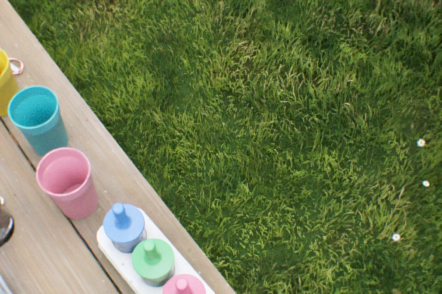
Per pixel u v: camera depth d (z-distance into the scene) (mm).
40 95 893
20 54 1035
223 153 1821
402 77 1899
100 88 1909
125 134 1848
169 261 751
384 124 1879
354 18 2087
